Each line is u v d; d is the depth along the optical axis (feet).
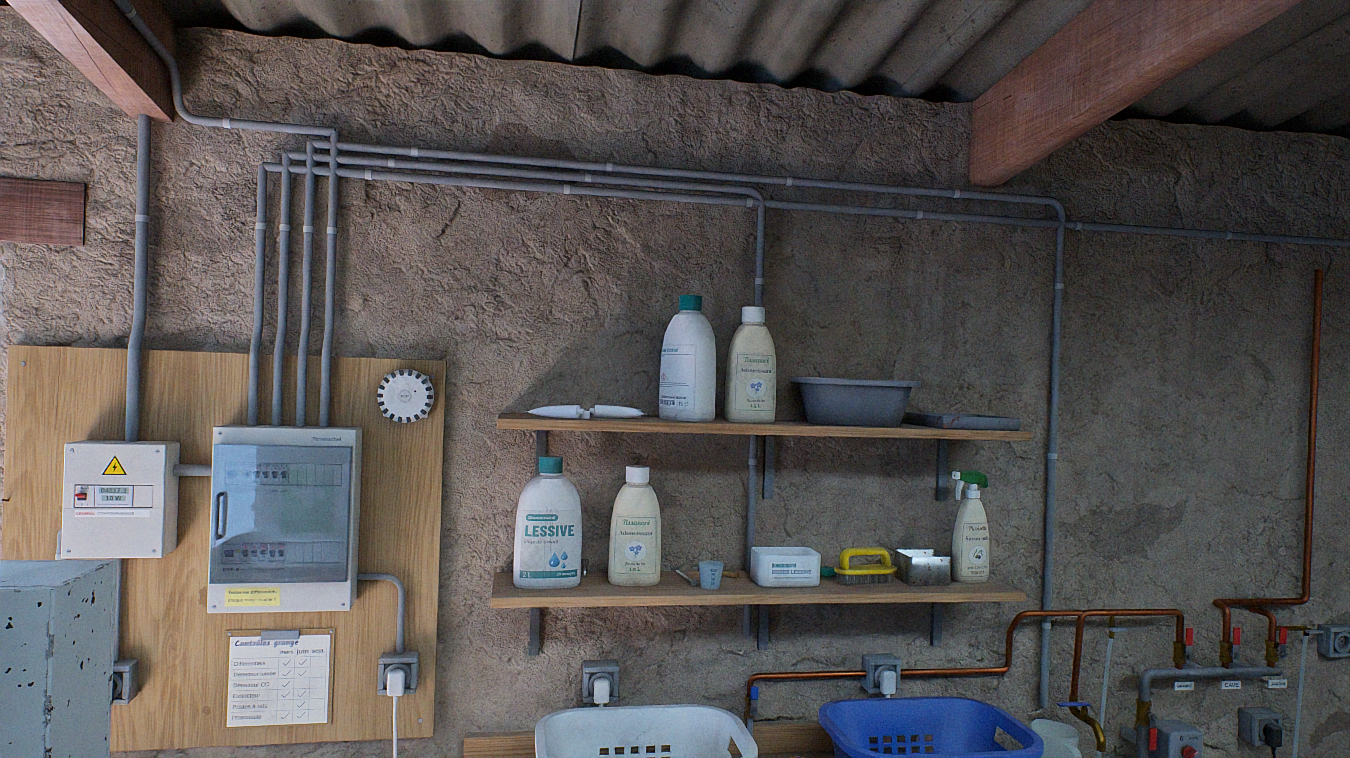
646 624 7.185
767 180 7.196
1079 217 7.804
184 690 6.472
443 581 6.883
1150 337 7.975
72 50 5.425
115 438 6.363
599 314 7.068
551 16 6.553
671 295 7.166
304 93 6.642
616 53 7.205
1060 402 7.804
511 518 6.961
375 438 6.682
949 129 7.566
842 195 7.426
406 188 6.776
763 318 6.776
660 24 6.482
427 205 6.800
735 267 7.241
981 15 6.324
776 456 7.347
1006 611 7.738
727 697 7.290
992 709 6.688
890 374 7.516
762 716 7.336
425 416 6.668
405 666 6.589
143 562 6.409
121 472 6.118
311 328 6.665
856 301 7.450
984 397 7.671
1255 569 8.179
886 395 6.743
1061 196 7.772
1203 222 8.041
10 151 6.281
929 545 7.607
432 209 6.802
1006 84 7.077
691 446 7.212
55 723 3.091
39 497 6.283
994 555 7.707
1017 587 7.752
